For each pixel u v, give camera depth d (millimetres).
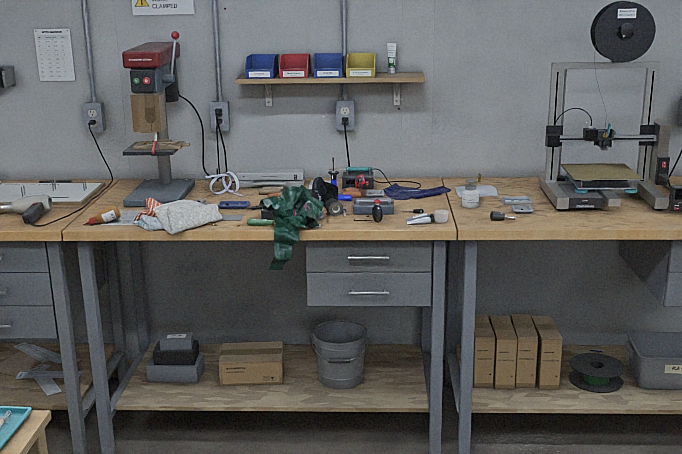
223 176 3191
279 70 3096
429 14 3159
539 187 3176
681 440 3134
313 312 3551
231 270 3509
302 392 3163
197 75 3266
